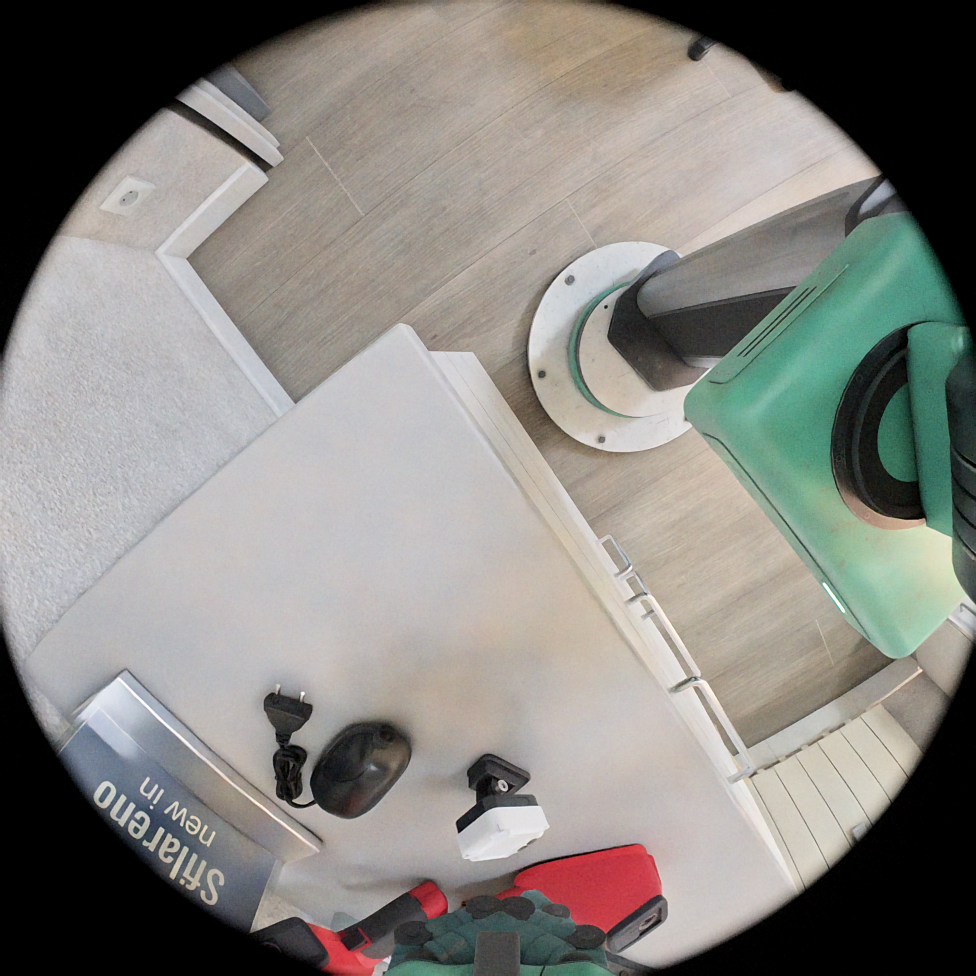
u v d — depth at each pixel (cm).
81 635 29.4
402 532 26.3
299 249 97.8
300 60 83.7
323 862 37.1
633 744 31.5
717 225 94.9
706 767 32.3
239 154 81.6
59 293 57.4
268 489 25.6
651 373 90.8
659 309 78.2
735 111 86.3
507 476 25.2
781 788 118.9
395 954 14.0
